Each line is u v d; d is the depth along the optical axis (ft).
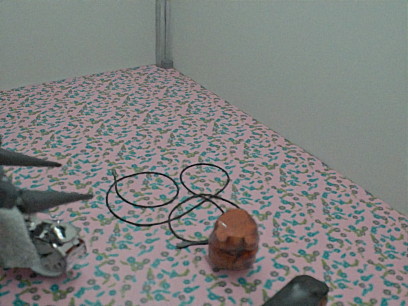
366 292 2.422
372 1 2.678
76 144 3.691
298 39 3.380
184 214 2.948
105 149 3.643
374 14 2.703
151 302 2.302
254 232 2.247
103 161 3.483
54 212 2.905
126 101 4.484
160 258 2.593
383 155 3.051
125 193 3.133
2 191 1.660
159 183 3.261
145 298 2.323
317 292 2.020
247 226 2.279
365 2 2.726
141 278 2.447
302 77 3.496
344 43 3.004
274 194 3.212
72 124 3.998
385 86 2.835
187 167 3.441
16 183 3.163
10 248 2.241
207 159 3.587
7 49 4.343
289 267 2.577
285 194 3.218
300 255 2.670
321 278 2.508
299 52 3.423
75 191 3.120
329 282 2.482
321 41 3.182
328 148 3.521
